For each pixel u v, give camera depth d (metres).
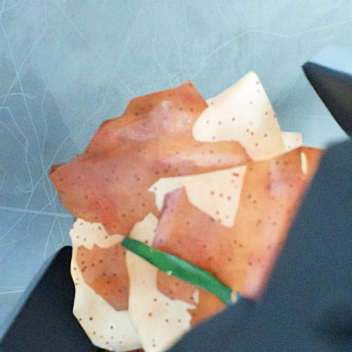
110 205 0.085
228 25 0.106
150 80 0.111
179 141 0.083
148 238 0.082
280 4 0.104
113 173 0.084
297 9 0.104
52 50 0.113
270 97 0.107
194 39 0.108
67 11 0.111
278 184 0.071
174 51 0.109
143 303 0.084
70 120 0.115
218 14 0.106
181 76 0.109
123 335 0.090
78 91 0.113
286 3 0.104
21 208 0.121
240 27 0.106
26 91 0.115
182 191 0.077
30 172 0.119
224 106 0.083
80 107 0.114
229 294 0.074
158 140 0.085
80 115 0.114
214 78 0.108
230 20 0.106
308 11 0.103
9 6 0.112
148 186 0.084
